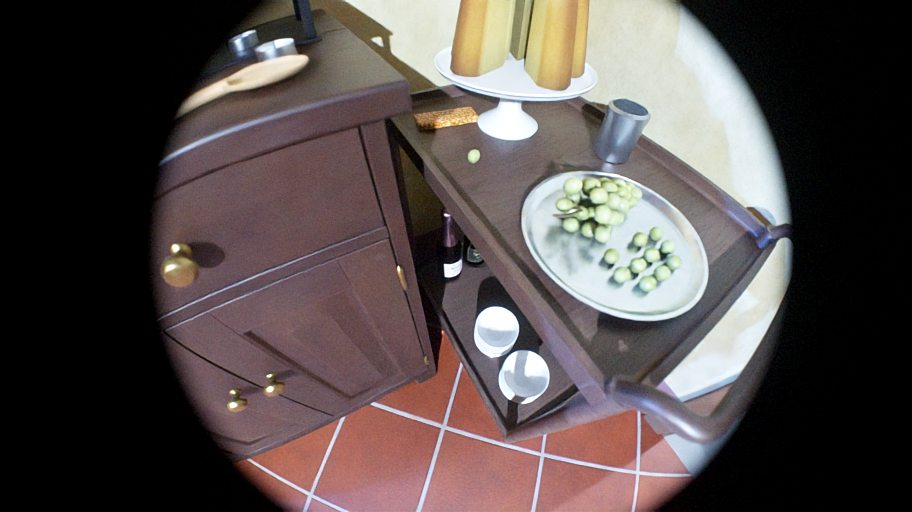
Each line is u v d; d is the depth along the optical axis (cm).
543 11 34.1
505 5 36.8
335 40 27.8
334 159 23.8
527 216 36.8
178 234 20.1
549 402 75.9
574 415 28.9
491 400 75.9
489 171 44.6
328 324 40.7
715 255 35.6
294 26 32.5
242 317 30.5
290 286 31.4
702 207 41.8
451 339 84.1
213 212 20.9
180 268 19.2
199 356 30.7
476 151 44.5
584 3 35.0
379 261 36.5
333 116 19.4
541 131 53.2
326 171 24.2
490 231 36.6
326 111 18.9
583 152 49.3
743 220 39.4
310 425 67.7
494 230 36.7
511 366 73.6
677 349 25.1
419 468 74.3
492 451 77.9
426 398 86.6
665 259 34.3
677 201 42.3
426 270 101.7
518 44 44.9
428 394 87.4
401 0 49.2
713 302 30.8
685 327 28.9
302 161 22.4
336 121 19.8
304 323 37.8
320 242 29.3
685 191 44.1
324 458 74.0
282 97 18.5
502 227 37.1
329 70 21.8
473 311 92.4
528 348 85.5
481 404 86.2
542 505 69.1
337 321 41.4
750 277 30.7
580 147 50.3
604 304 30.1
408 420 82.3
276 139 18.3
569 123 55.9
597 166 46.9
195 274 20.6
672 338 28.1
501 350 75.2
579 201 37.3
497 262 32.0
